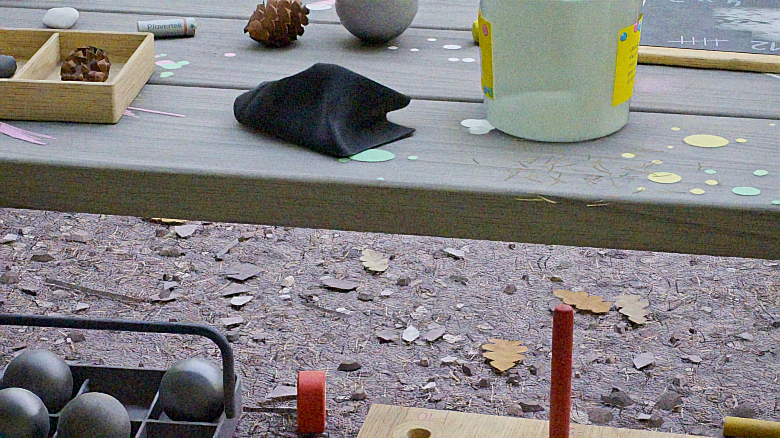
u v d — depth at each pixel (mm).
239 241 2440
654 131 1451
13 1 1766
